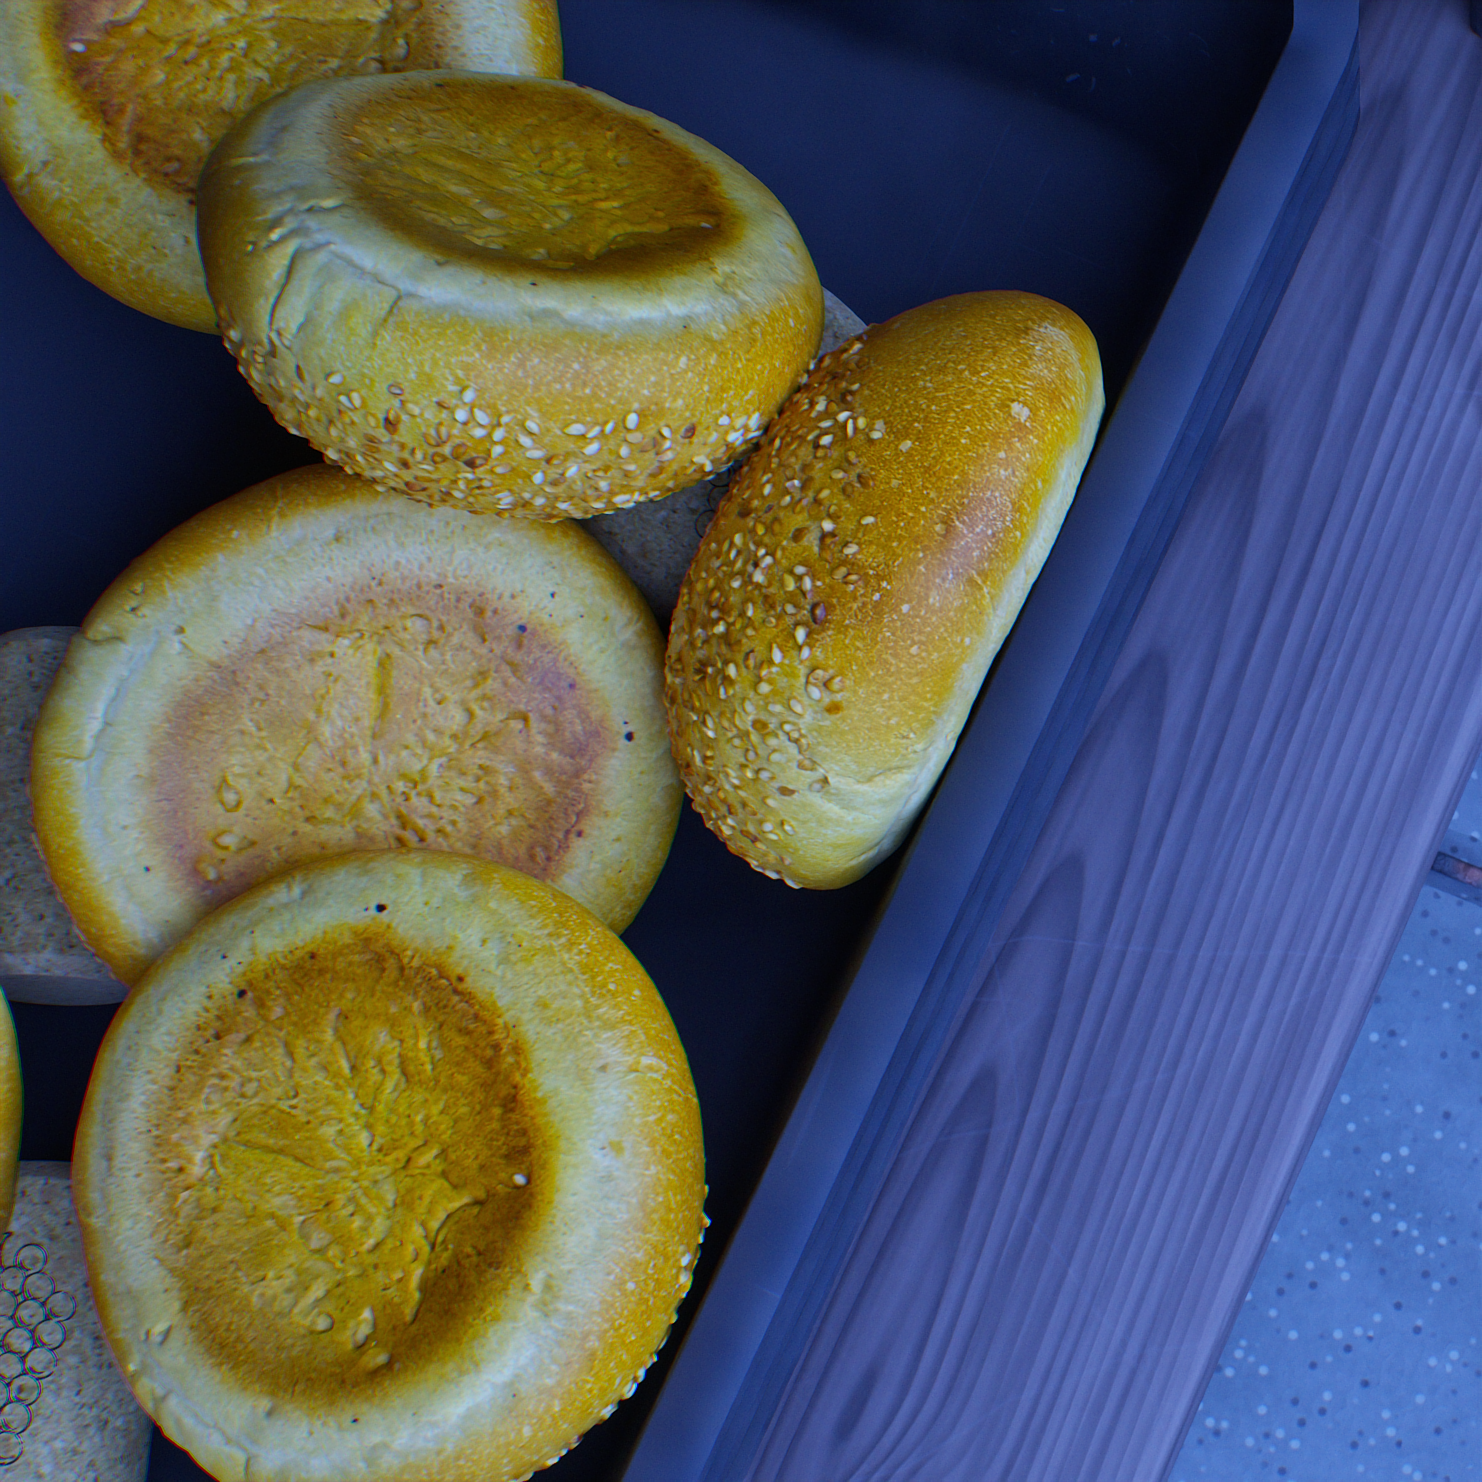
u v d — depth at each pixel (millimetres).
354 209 482
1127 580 512
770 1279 478
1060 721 507
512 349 473
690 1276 480
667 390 482
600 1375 469
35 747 499
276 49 535
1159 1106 564
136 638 495
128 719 494
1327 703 578
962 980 512
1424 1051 810
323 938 481
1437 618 581
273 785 502
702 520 533
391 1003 479
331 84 509
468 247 483
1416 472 587
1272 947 569
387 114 507
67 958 515
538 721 512
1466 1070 810
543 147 513
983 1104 563
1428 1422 793
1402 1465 790
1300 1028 567
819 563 482
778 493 488
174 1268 475
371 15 537
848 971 504
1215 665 579
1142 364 506
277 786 502
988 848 492
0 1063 496
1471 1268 800
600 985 478
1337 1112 807
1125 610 524
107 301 563
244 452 558
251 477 557
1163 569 583
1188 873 572
